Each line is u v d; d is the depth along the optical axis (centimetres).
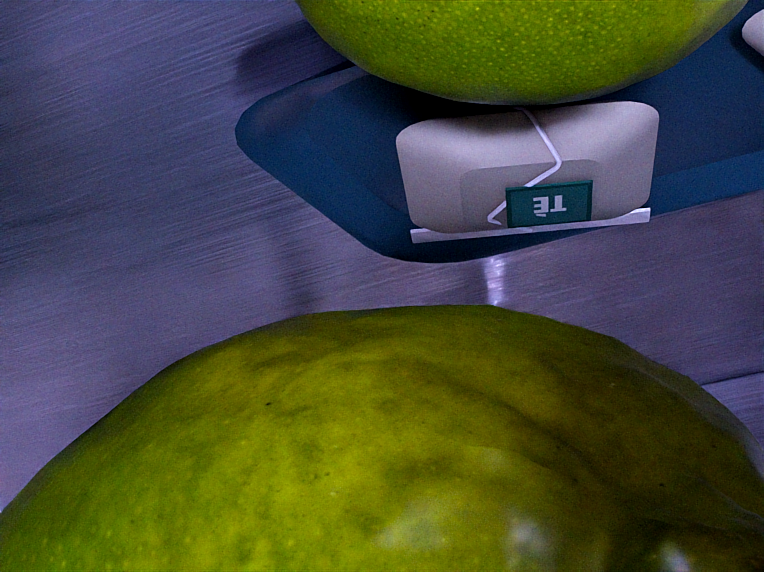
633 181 32.1
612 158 30.7
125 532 8.3
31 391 44.7
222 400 8.8
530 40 18.5
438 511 7.9
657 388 9.2
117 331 40.9
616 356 9.6
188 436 8.6
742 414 46.3
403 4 18.6
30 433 48.1
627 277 39.6
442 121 29.8
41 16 27.4
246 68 29.4
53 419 47.0
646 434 8.8
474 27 18.5
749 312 42.2
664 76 29.9
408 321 9.4
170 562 8.1
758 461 9.2
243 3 27.4
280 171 31.7
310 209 35.0
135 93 30.0
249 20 27.9
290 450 8.2
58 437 48.6
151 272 37.6
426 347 8.9
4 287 38.0
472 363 8.9
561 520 7.9
